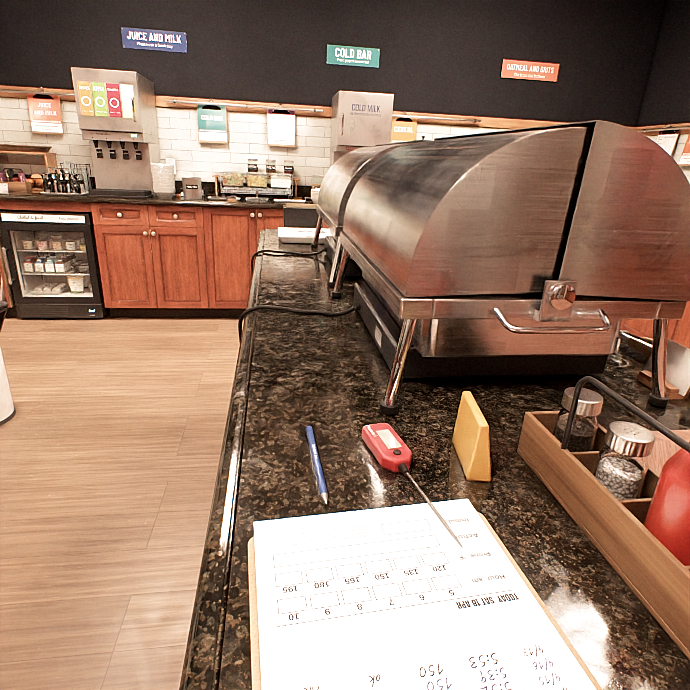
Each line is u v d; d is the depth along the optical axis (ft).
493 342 2.287
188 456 6.882
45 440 7.089
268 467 1.762
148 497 6.030
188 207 11.400
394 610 1.205
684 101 12.573
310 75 12.554
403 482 1.716
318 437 1.967
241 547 1.397
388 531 1.462
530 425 1.829
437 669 1.069
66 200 10.894
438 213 1.905
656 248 2.059
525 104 13.564
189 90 12.293
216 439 7.324
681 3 12.640
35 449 6.869
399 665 1.074
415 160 2.685
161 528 5.546
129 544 5.299
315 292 4.091
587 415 1.662
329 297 3.964
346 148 11.816
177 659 4.124
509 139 1.931
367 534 1.446
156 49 11.870
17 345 10.376
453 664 1.082
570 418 1.586
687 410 2.348
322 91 12.728
